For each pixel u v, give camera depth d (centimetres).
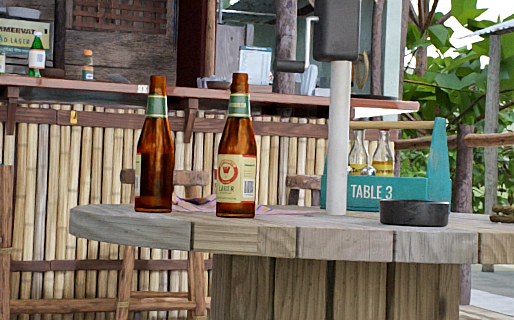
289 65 173.2
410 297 157.9
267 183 434.4
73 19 633.1
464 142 622.2
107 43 637.3
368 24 754.6
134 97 422.2
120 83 399.5
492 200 859.6
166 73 650.0
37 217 400.2
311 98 427.8
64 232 404.1
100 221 149.4
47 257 401.6
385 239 129.4
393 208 141.9
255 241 131.6
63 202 403.6
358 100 435.5
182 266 419.3
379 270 155.6
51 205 402.0
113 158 412.0
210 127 423.8
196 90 410.2
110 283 410.3
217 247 133.6
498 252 133.1
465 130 622.7
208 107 451.5
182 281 420.7
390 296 157.1
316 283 155.4
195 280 361.5
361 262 155.3
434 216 141.1
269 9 896.7
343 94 175.9
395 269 156.4
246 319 161.4
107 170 409.8
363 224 141.9
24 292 398.3
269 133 433.0
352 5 175.4
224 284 166.5
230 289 166.0
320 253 129.7
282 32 452.0
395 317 156.3
